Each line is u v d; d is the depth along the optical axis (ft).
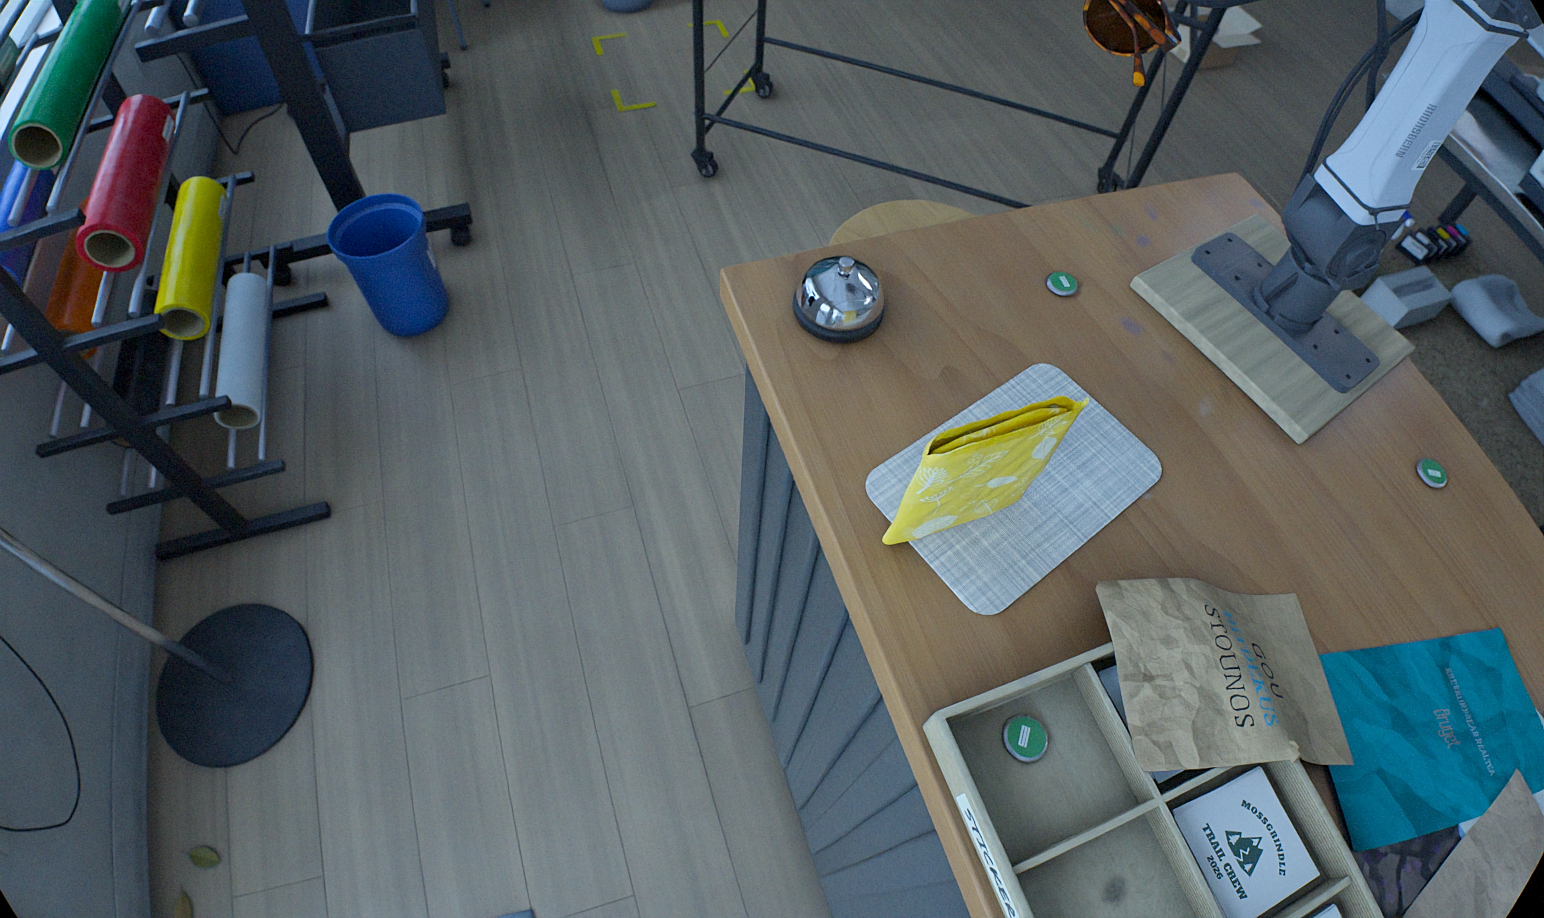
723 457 5.839
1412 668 1.725
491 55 8.800
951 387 2.152
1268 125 8.865
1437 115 1.582
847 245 2.455
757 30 7.840
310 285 6.648
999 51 9.336
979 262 2.439
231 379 4.794
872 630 1.752
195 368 6.089
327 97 6.419
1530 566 1.901
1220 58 9.462
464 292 6.664
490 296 6.649
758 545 3.503
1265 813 1.496
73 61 3.255
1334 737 1.617
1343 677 1.714
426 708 4.709
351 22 6.692
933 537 1.880
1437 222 7.016
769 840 4.394
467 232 6.886
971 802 1.456
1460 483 2.051
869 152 8.013
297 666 4.753
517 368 6.224
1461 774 1.561
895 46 9.251
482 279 6.759
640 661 4.949
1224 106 9.018
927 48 9.267
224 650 4.755
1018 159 8.084
